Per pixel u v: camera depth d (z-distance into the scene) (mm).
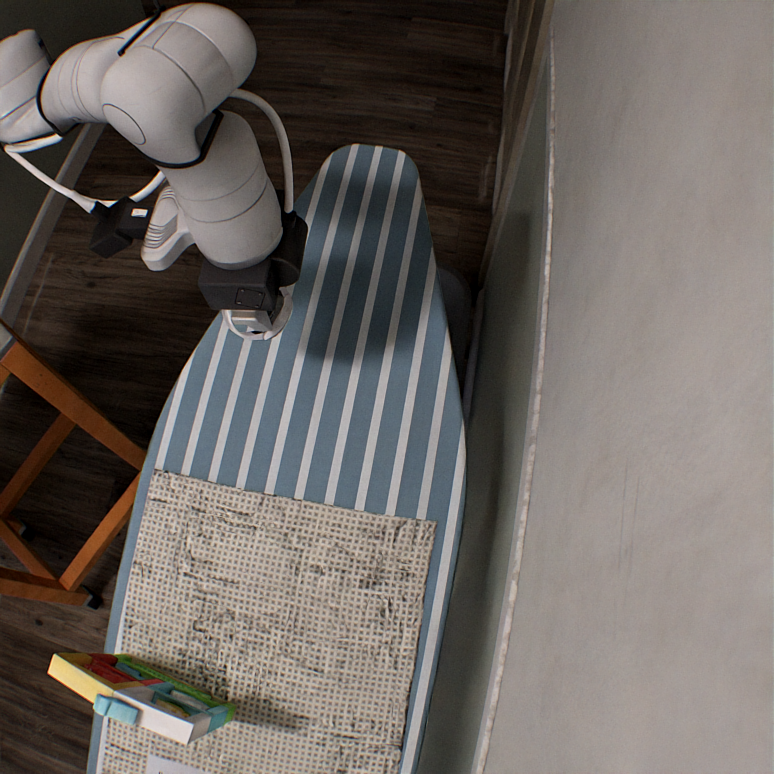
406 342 775
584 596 373
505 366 988
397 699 641
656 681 237
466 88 2045
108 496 1592
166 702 523
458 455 729
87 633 1473
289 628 667
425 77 2063
